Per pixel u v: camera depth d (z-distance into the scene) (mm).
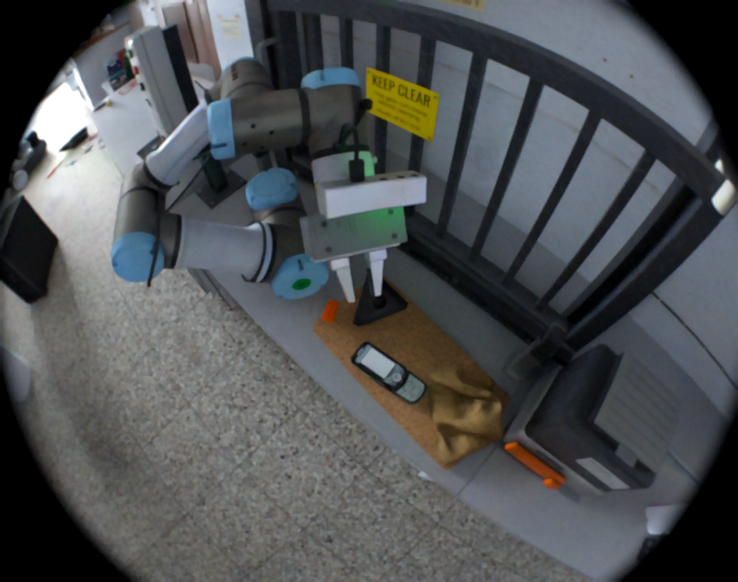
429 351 613
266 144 301
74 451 895
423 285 685
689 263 443
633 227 516
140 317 1228
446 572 800
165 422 1024
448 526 888
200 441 1004
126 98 1042
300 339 626
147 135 844
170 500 878
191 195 814
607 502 451
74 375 1068
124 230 319
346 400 573
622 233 546
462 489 495
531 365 534
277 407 1084
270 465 984
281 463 990
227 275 692
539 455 449
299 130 302
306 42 796
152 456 953
